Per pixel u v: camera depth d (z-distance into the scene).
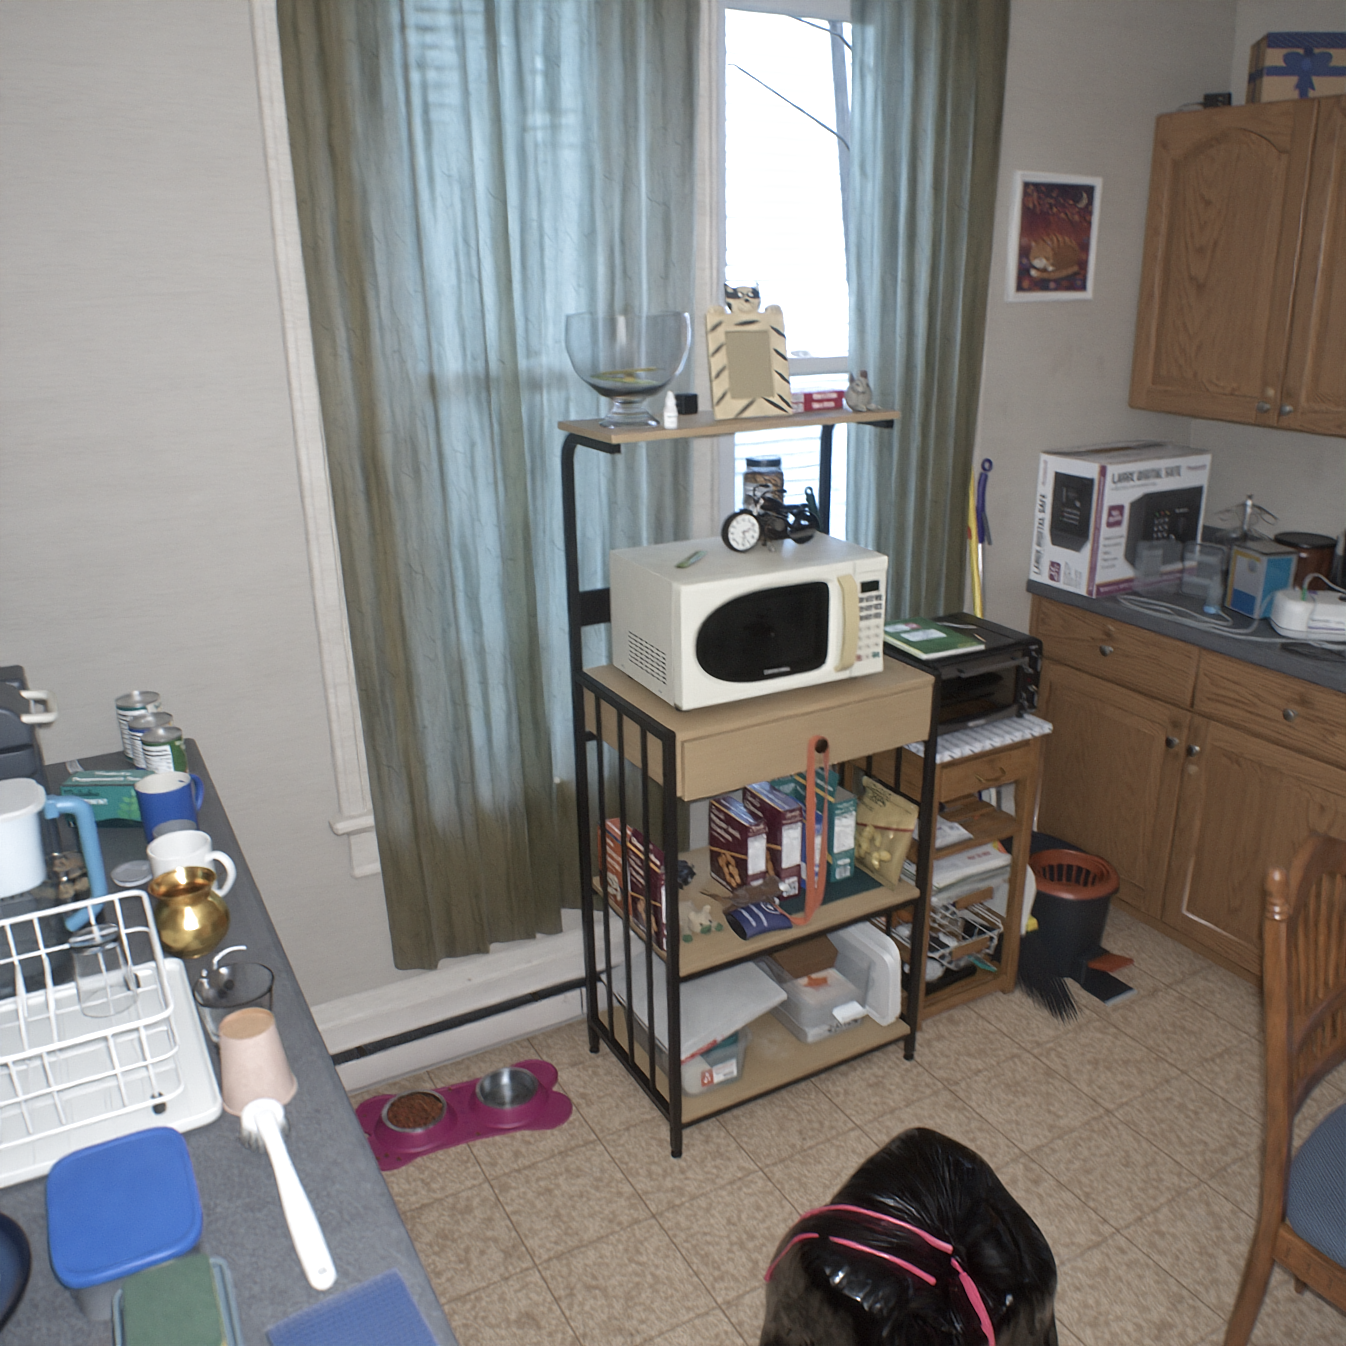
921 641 2.556
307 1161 1.134
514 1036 2.681
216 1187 1.099
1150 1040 2.724
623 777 2.292
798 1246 1.739
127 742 2.055
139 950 1.492
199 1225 0.976
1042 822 3.350
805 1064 2.520
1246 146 2.727
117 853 1.744
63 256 1.864
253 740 2.261
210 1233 1.045
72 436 1.949
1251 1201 2.235
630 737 2.253
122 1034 1.312
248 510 2.131
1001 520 3.088
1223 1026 2.766
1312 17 2.819
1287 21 2.877
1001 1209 1.851
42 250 1.846
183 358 2.001
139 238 1.912
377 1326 0.941
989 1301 1.722
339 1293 0.975
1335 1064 1.786
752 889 2.396
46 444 1.933
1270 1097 1.571
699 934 2.363
